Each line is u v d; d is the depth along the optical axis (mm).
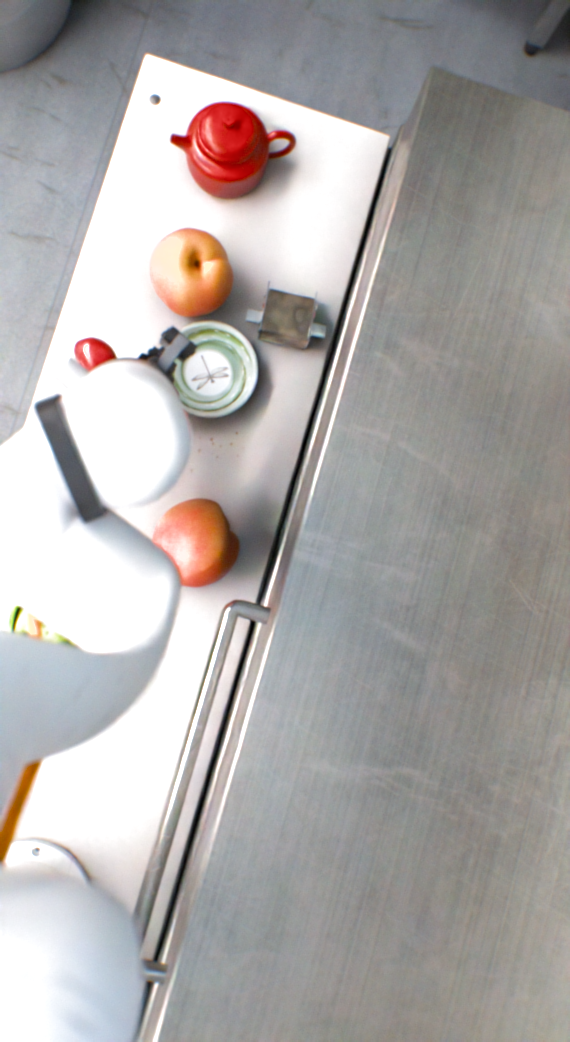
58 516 400
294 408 766
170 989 607
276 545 778
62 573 401
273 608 655
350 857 628
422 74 1750
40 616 420
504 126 686
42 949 191
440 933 630
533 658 654
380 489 652
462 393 665
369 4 1750
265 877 620
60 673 315
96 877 716
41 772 718
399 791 635
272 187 780
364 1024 619
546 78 1779
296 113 788
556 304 679
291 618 637
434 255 671
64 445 384
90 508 397
